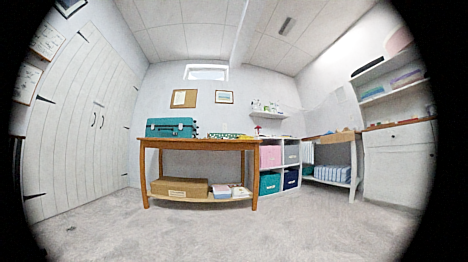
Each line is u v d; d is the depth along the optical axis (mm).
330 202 623
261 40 1131
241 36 978
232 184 1235
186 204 987
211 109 1485
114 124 895
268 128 1574
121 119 1024
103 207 465
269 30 926
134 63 1032
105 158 738
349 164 774
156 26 773
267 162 1145
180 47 1253
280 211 768
